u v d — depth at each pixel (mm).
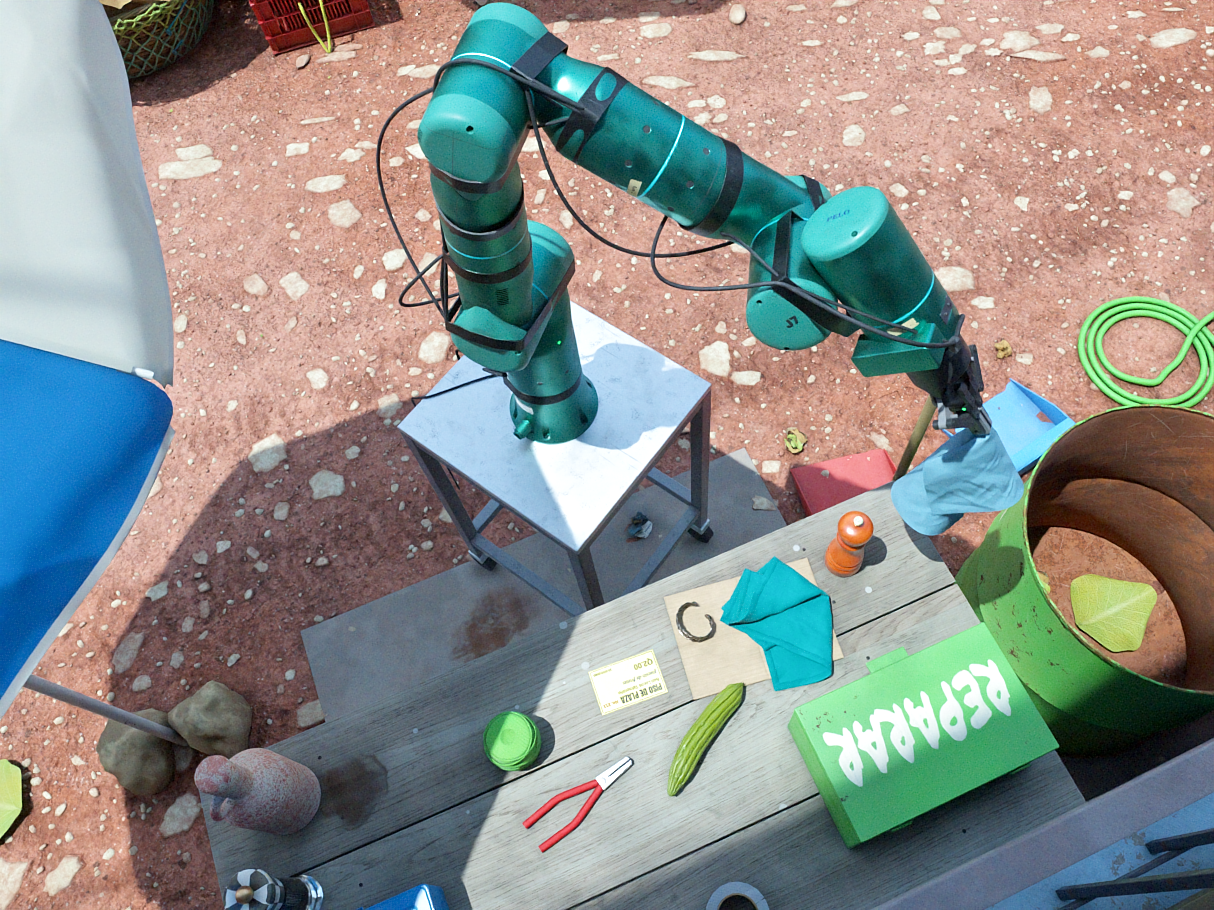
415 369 2634
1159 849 1062
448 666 2255
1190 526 2027
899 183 2817
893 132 2910
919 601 1481
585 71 1002
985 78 2986
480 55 967
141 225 884
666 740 1412
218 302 2783
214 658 2304
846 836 1300
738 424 2500
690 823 1359
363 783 1411
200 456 2558
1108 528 2233
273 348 2695
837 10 3165
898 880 1309
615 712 1435
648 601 1509
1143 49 3004
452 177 1002
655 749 1407
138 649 2320
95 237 812
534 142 2975
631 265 2749
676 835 1353
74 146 863
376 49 3220
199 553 2426
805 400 2512
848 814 1239
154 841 2121
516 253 1173
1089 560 2269
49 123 861
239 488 2506
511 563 2141
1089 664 1649
